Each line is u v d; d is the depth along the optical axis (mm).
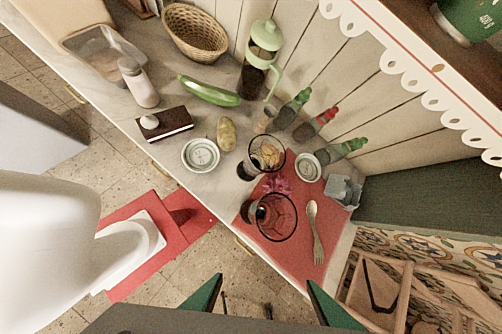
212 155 368
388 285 778
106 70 369
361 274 755
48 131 804
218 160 355
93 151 1072
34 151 825
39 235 154
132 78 291
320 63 352
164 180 1142
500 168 257
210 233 1119
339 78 349
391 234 668
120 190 1046
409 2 160
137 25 435
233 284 1061
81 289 183
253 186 383
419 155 357
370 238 804
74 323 807
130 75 284
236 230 340
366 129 392
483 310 524
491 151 159
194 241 1065
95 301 853
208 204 340
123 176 1076
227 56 497
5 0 354
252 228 350
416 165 377
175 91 404
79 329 806
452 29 158
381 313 722
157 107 377
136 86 305
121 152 1120
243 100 459
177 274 992
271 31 300
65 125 998
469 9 145
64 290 163
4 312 132
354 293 715
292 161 439
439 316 937
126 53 391
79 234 178
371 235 777
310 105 446
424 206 307
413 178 367
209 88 379
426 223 285
